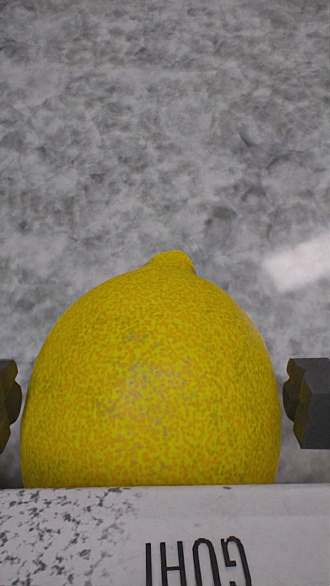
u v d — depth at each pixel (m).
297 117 0.189
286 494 0.058
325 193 0.177
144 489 0.059
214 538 0.051
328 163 0.181
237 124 0.191
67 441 0.091
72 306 0.116
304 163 0.182
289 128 0.188
